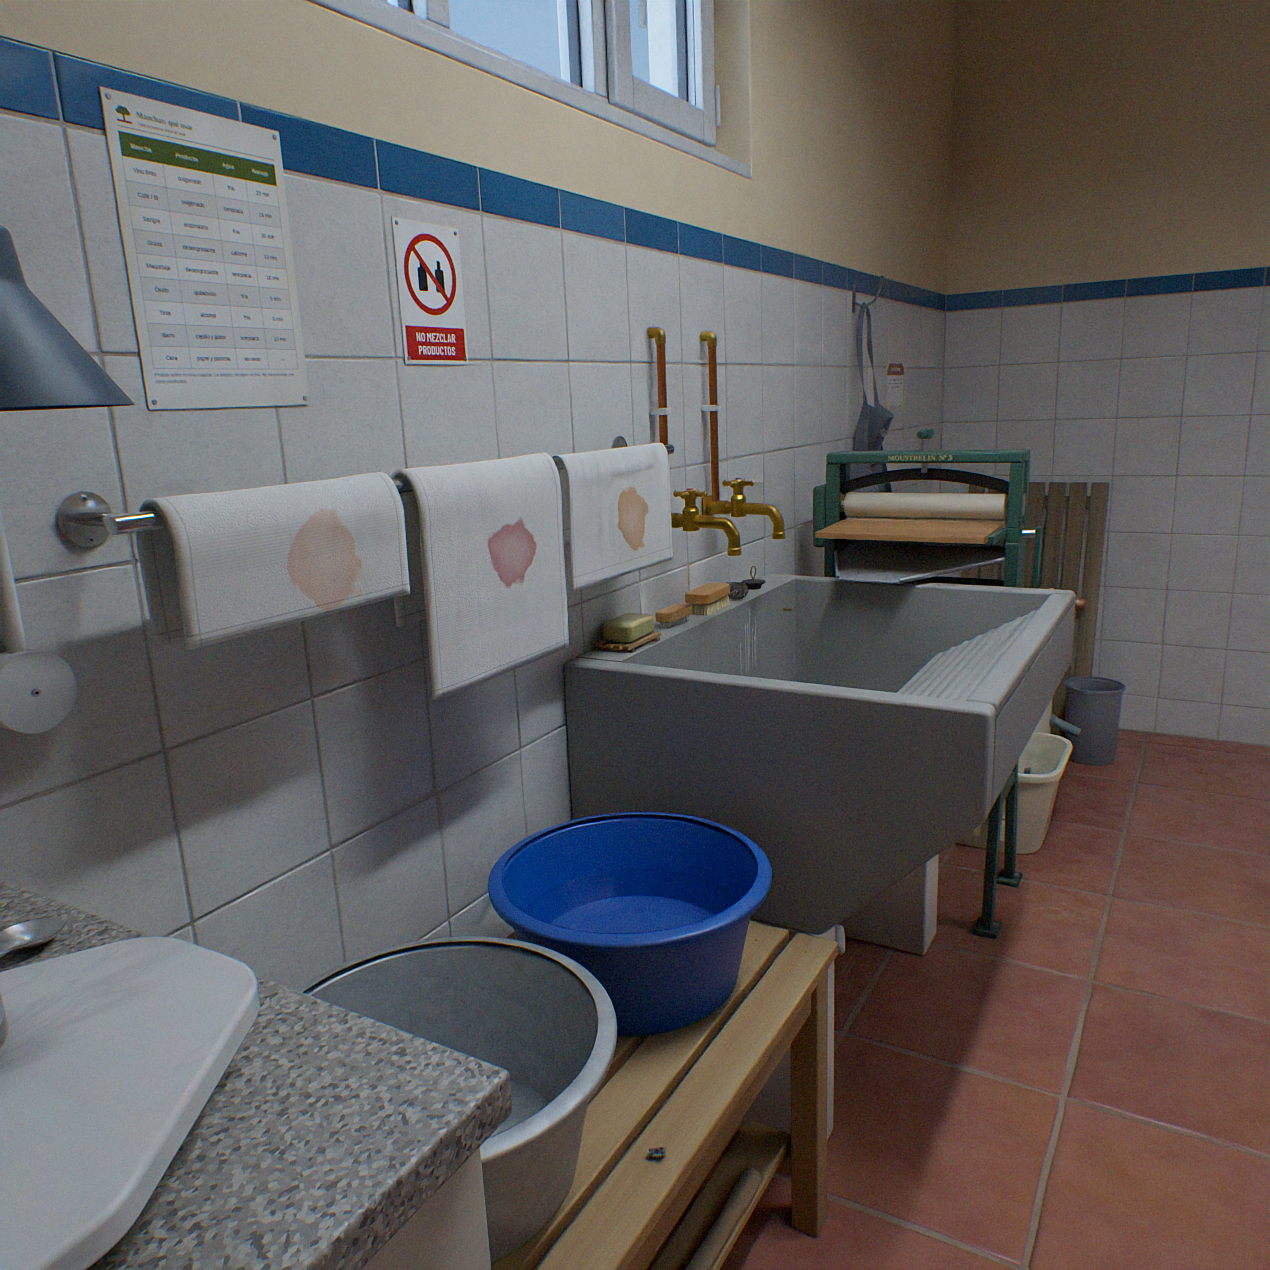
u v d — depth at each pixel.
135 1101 0.503
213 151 1.040
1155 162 3.291
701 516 1.873
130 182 0.965
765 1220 1.589
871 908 2.346
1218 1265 1.474
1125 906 2.486
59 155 0.907
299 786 1.214
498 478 1.318
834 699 1.446
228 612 0.963
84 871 0.985
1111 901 2.513
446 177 1.348
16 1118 0.494
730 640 2.060
